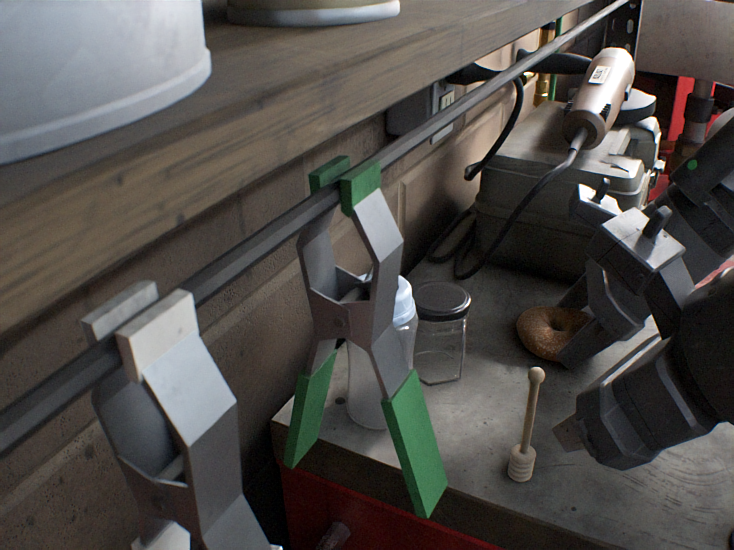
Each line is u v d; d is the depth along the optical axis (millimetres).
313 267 246
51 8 100
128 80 119
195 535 173
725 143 502
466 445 555
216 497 171
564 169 662
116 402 169
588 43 1707
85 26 107
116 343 143
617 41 952
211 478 165
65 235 99
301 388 273
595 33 1780
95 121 114
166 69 129
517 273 806
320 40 192
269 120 141
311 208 205
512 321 716
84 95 111
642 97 853
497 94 1043
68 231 100
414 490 270
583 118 708
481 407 596
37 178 98
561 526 476
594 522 478
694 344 318
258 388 598
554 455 541
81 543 427
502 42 277
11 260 91
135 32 117
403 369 264
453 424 577
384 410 255
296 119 151
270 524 685
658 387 338
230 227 502
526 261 785
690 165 524
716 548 448
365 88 177
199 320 495
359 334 246
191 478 156
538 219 746
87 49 109
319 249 249
